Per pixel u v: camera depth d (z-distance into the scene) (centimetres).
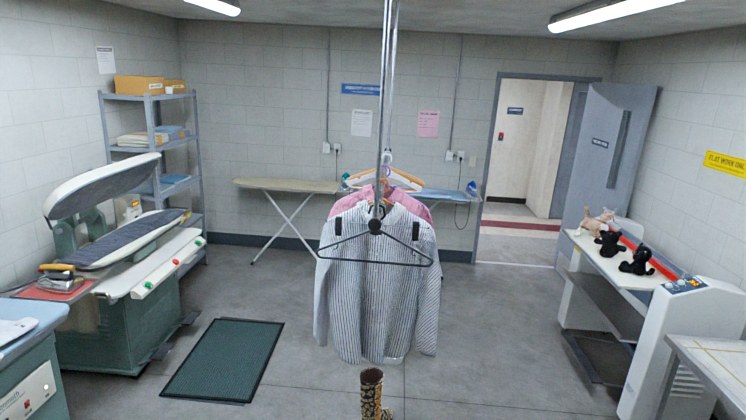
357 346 190.8
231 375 294.2
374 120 450.4
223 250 490.4
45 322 189.7
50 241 292.0
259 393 281.1
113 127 348.2
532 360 329.6
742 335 247.3
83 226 322.3
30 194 273.1
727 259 262.2
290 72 441.2
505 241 565.2
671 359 217.3
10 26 251.0
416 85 436.8
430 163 460.4
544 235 595.0
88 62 315.4
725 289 228.3
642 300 247.8
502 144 709.9
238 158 473.1
